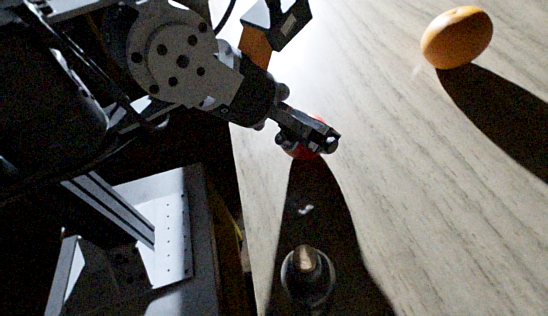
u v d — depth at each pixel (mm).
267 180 353
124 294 586
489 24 370
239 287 900
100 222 513
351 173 342
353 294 270
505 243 279
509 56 412
